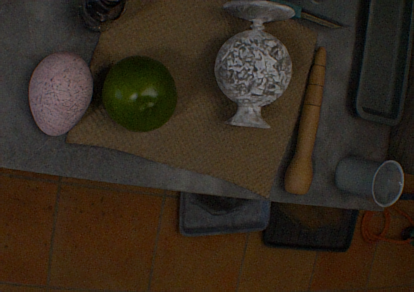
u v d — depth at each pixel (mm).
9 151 425
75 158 454
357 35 593
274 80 450
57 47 435
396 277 1947
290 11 457
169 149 494
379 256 1876
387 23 611
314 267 1722
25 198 1246
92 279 1354
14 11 412
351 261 1805
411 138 601
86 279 1345
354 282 1829
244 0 445
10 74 418
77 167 456
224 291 1559
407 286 1995
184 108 497
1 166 423
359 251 1818
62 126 404
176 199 1447
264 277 1625
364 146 617
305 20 555
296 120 561
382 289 1915
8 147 424
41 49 428
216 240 1523
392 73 622
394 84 621
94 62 451
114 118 419
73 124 412
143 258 1419
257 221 1578
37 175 1255
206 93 506
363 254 1831
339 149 598
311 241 1693
